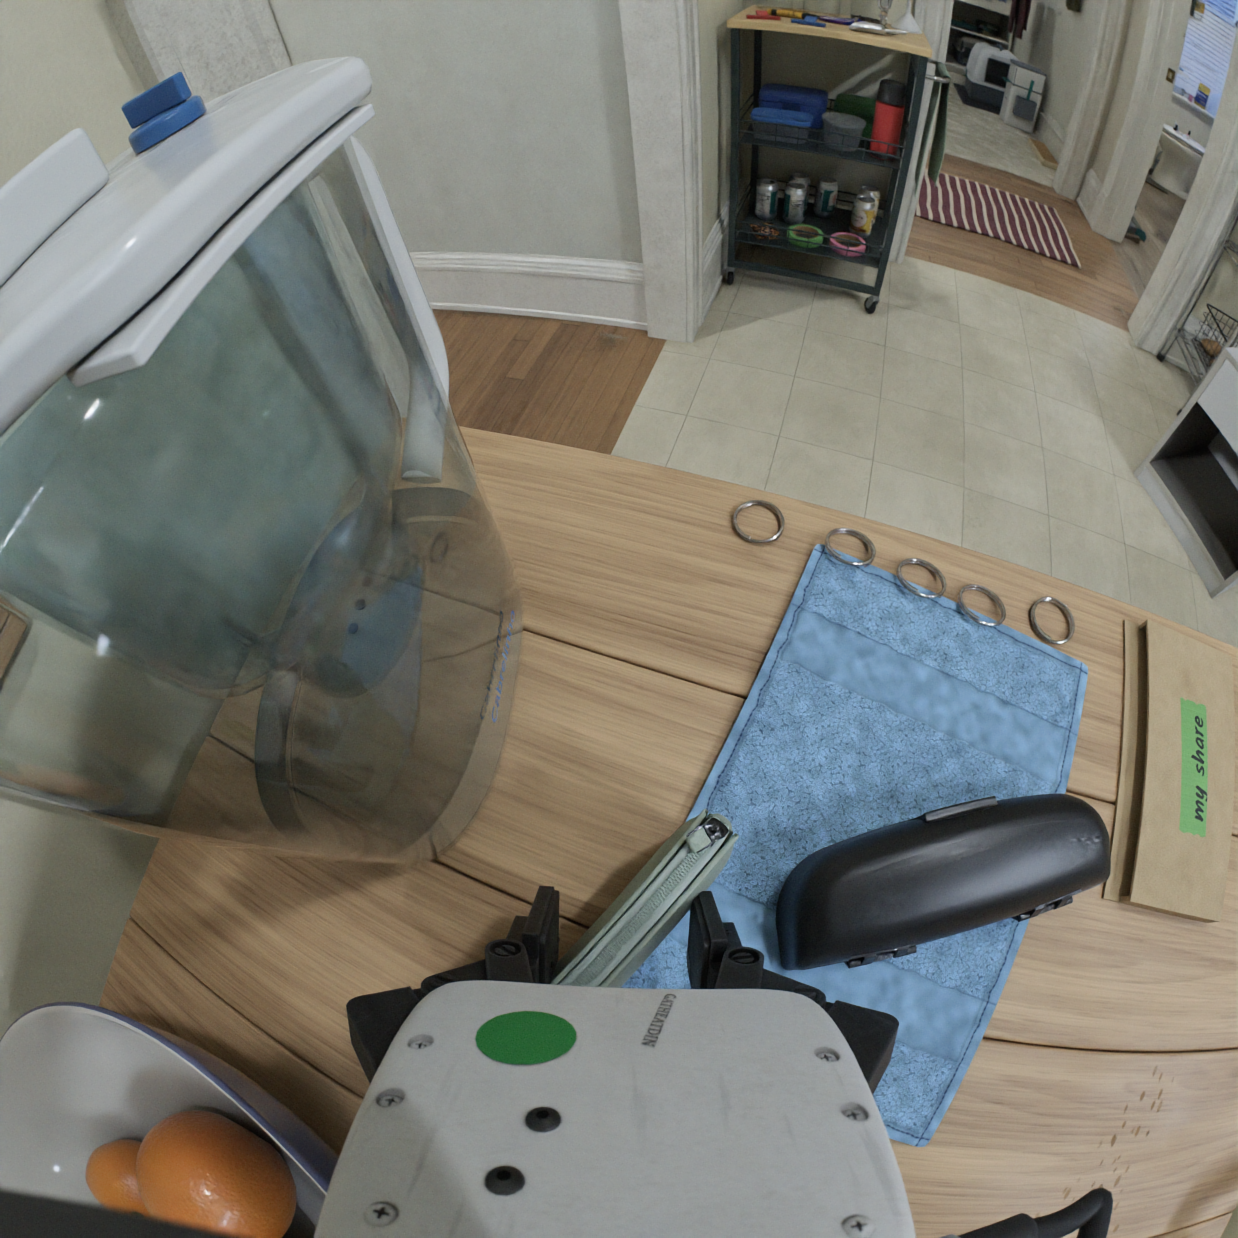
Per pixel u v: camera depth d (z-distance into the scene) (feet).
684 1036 0.332
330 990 0.784
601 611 1.039
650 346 4.957
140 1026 0.495
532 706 0.974
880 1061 0.345
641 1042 0.325
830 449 4.216
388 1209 0.175
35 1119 0.465
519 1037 0.328
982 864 0.652
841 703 0.898
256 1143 0.536
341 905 0.849
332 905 0.850
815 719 0.892
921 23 3.007
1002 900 0.637
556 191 4.106
